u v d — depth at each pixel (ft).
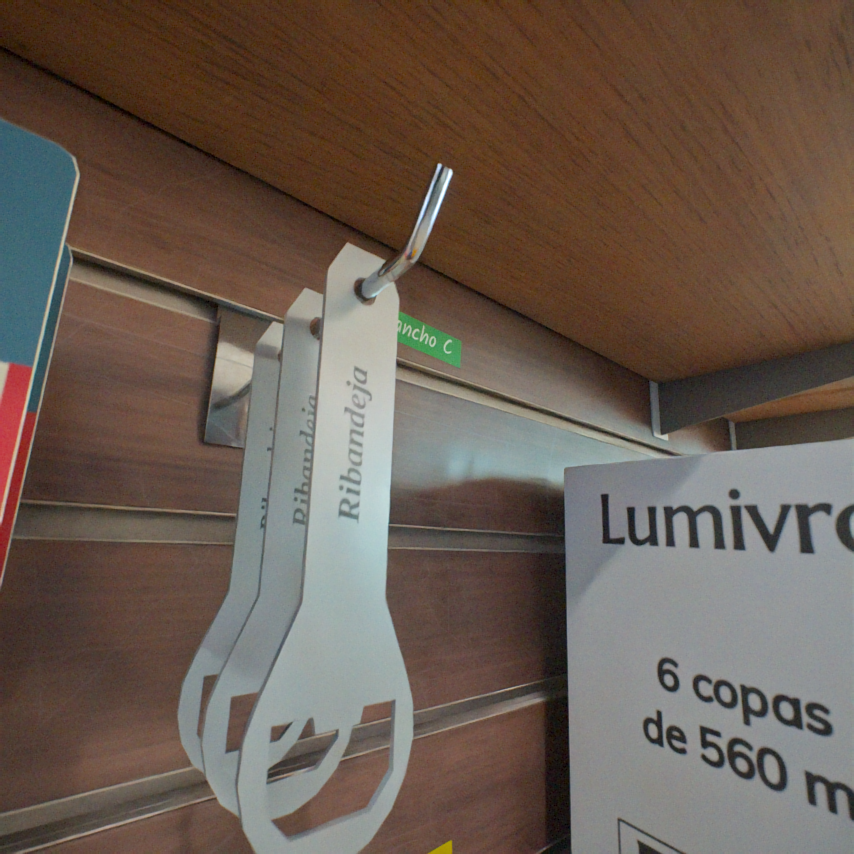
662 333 1.301
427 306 1.034
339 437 0.408
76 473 0.592
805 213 0.815
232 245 0.768
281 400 0.482
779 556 0.736
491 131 0.683
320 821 0.722
